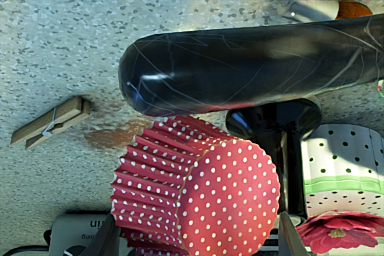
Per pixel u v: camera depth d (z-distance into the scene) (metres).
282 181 0.297
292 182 0.297
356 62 0.161
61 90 0.321
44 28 0.269
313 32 0.158
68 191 0.466
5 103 0.335
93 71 0.303
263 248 0.477
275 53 0.154
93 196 0.476
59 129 0.341
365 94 0.321
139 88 0.153
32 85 0.316
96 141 0.379
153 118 0.350
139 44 0.154
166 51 0.151
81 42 0.279
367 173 0.335
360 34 0.160
